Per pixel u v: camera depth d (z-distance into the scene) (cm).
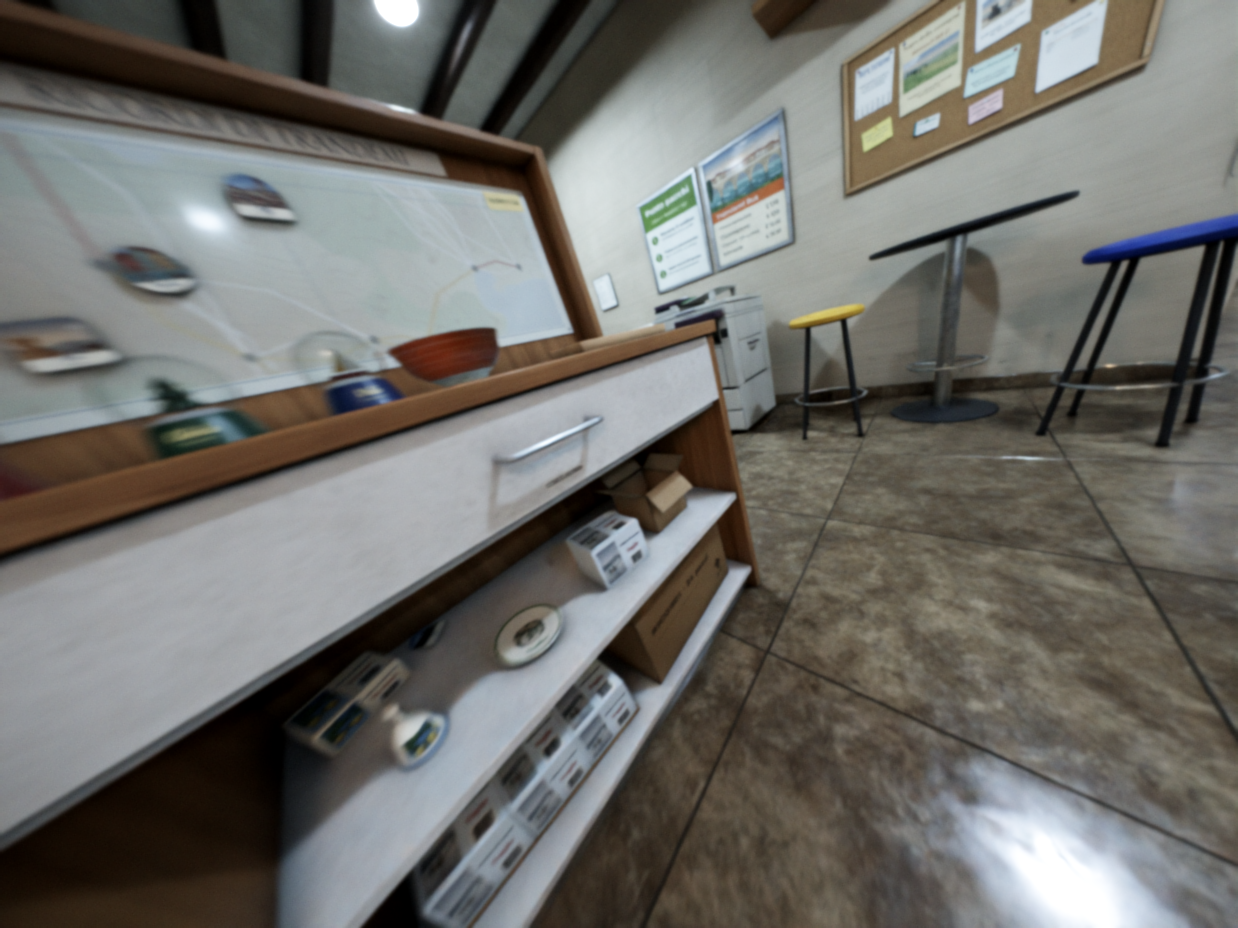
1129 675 57.0
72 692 18.2
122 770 20.5
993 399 173.9
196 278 41.5
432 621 64.6
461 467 32.6
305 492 24.5
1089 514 90.4
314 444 23.9
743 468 172.5
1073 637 64.3
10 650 16.9
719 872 48.1
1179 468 97.5
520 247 72.9
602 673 62.3
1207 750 47.2
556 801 51.7
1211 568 69.7
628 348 47.5
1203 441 105.5
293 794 40.2
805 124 178.3
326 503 25.4
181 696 20.9
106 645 18.9
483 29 187.4
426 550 30.8
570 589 63.1
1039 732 53.2
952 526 98.8
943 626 72.5
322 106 46.2
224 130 42.5
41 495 16.6
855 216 184.4
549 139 274.0
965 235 140.6
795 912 43.3
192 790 31.8
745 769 58.3
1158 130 122.7
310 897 30.9
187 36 162.8
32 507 16.5
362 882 31.0
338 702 46.1
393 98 224.4
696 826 53.2
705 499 82.5
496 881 45.6
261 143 44.9
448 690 48.6
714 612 80.7
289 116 46.3
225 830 31.8
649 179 241.6
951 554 89.6
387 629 59.2
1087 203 139.0
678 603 71.3
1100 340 122.8
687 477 90.5
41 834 21.5
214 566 21.6
